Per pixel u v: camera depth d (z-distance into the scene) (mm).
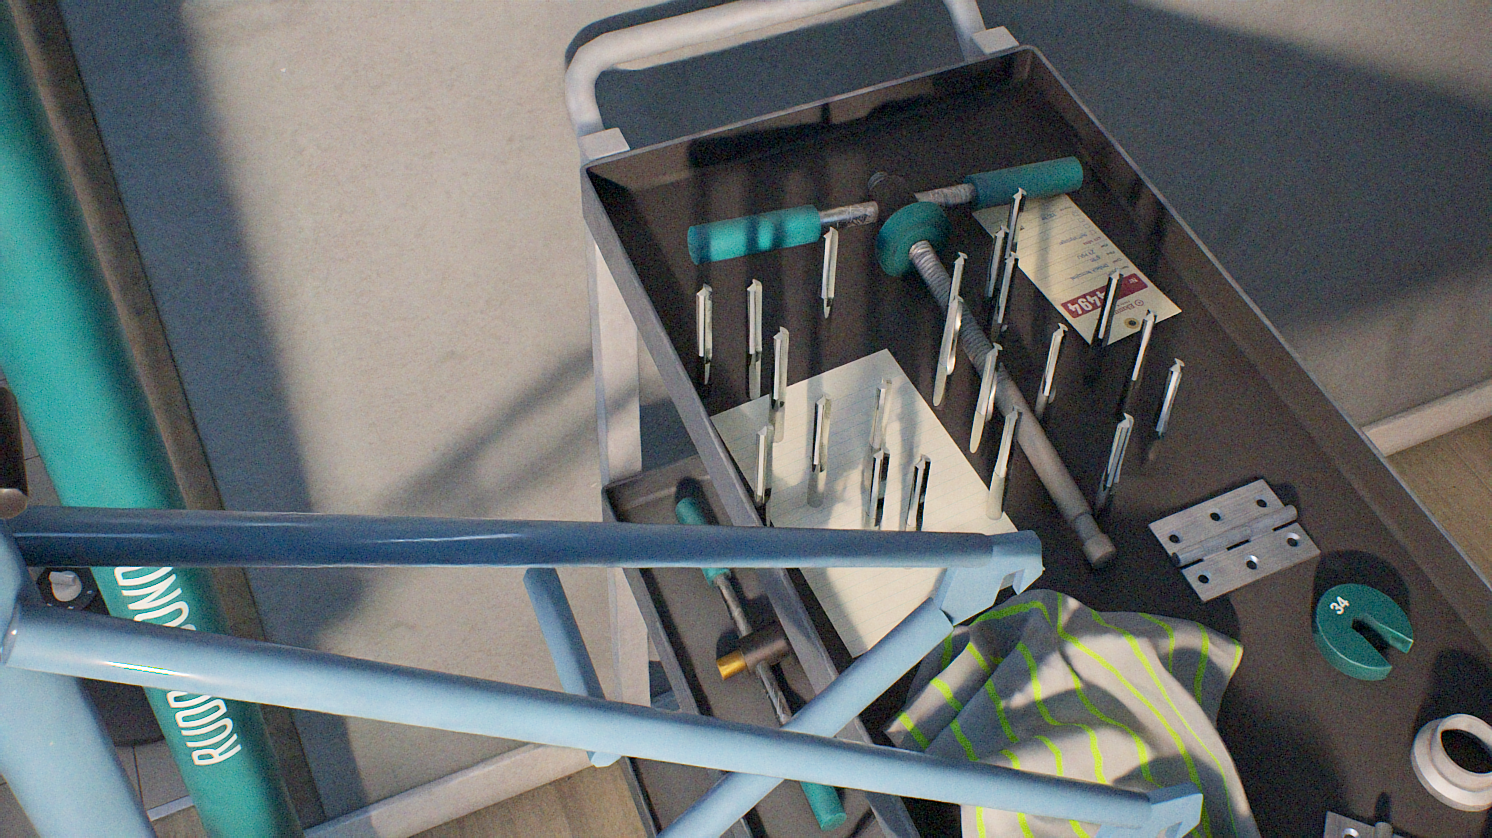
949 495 891
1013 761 747
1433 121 1628
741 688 1169
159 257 1084
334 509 1321
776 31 1182
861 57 1235
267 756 918
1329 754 789
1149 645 779
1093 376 948
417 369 1256
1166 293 1004
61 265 632
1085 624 818
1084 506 866
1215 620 840
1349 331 1841
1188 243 1004
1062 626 818
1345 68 1506
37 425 685
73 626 376
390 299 1196
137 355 1129
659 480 1277
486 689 443
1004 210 1052
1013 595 847
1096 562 852
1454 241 1806
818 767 513
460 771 1659
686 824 716
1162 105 1428
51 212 617
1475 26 1549
